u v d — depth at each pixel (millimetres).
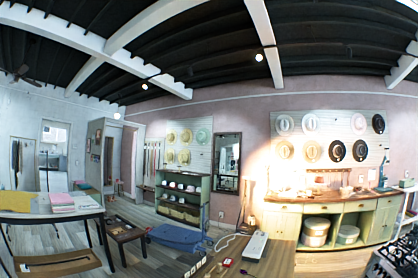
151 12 1123
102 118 3160
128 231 1575
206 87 3427
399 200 944
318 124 2247
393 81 1285
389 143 1525
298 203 1808
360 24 833
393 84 1340
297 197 1894
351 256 1135
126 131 4703
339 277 859
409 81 1153
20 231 708
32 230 964
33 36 847
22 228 804
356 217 1683
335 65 1905
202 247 1900
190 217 2892
